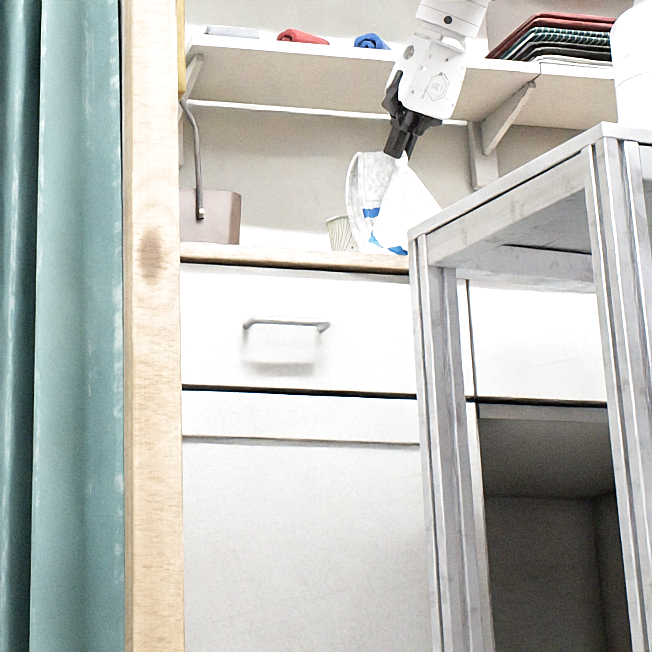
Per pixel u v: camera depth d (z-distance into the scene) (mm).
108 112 1693
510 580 2761
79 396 1592
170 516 1492
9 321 1560
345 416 2092
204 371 2073
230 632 1975
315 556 2028
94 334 1625
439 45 2339
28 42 1685
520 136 3081
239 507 2029
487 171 3017
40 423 1522
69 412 1566
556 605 2763
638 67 1922
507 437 2281
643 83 1911
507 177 1802
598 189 1655
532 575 2772
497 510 2798
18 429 1547
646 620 1500
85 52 1734
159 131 1620
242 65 2795
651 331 1590
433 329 1915
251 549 2014
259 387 2083
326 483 2062
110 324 1614
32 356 1609
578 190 1684
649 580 1503
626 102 1928
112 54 1710
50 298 1573
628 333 1580
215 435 2049
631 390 1561
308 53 2750
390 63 2788
